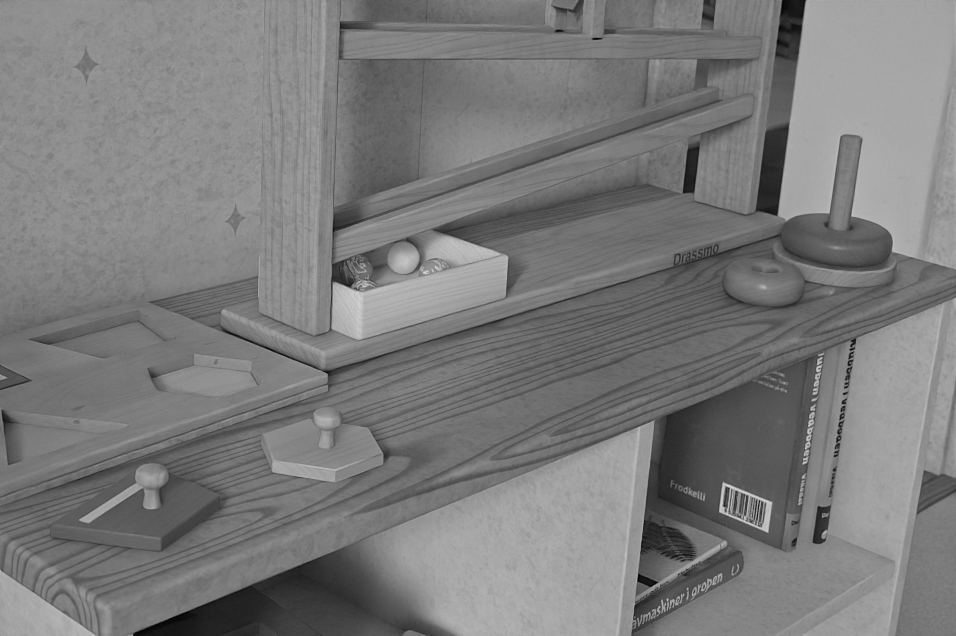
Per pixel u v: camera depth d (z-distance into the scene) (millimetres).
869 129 2590
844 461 1488
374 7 1292
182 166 1195
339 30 1029
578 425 1020
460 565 1239
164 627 1029
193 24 1166
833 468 1469
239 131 1225
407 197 1181
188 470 919
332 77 1035
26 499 872
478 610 1236
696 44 1330
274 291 1107
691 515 1534
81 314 1164
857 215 2637
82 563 810
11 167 1088
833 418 1451
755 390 1459
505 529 1197
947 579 2178
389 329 1105
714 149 1458
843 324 1244
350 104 1302
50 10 1077
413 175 1380
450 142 1402
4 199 1091
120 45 1125
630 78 1566
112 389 990
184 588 805
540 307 1226
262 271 1111
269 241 1099
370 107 1320
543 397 1056
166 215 1196
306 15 1026
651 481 1601
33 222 1113
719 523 1519
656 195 1563
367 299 1081
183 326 1102
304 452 931
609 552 1129
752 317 1235
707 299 1270
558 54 1204
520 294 1203
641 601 1324
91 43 1108
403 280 1108
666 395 1085
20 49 1069
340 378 1065
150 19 1138
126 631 785
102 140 1136
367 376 1071
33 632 835
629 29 1321
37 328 1081
